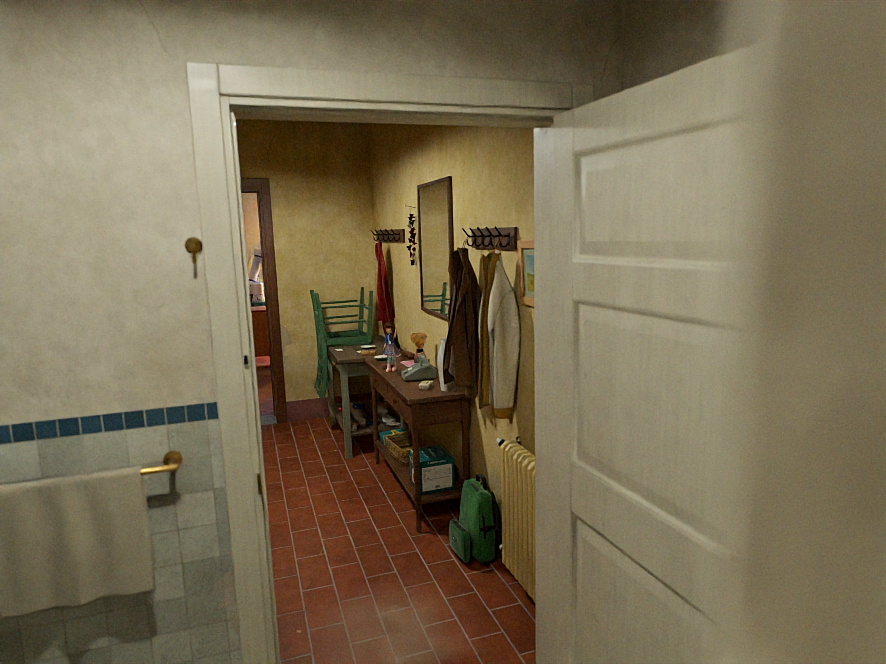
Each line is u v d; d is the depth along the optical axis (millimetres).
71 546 1472
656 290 1437
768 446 94
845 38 77
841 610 85
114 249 1487
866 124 76
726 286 1237
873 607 80
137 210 1490
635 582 1620
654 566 1533
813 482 87
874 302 77
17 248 1421
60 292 1464
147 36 1441
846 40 77
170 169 1500
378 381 4046
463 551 3016
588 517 1804
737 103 1173
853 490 81
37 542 1459
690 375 1361
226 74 1494
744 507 100
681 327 1385
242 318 1609
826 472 85
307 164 5220
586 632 1879
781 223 89
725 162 1217
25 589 1459
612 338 1622
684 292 1351
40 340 1465
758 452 96
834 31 79
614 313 1618
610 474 1696
